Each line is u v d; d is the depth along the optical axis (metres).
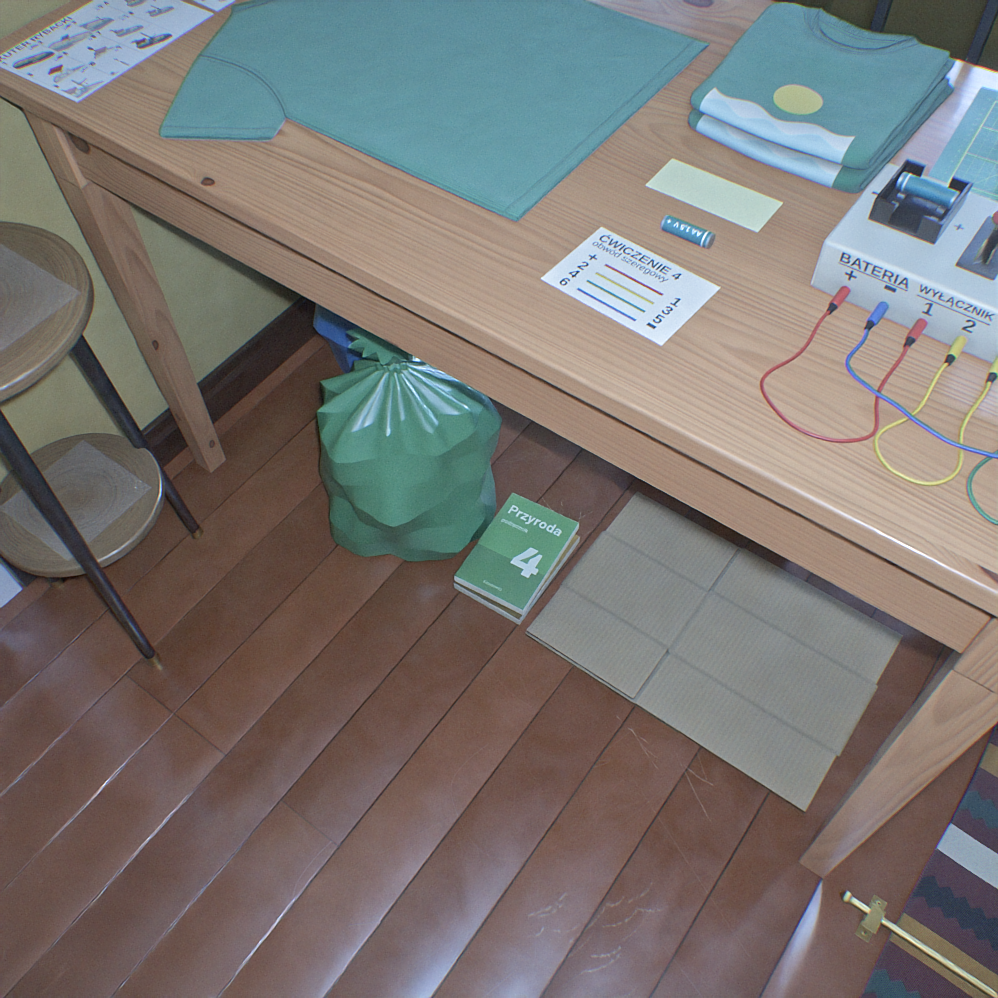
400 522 1.425
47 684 1.476
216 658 1.494
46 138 1.159
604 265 0.866
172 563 1.596
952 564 0.681
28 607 1.555
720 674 1.450
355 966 1.239
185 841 1.335
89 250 1.380
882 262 0.785
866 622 1.494
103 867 1.318
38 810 1.365
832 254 0.806
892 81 0.957
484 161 0.951
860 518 0.705
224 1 1.146
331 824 1.344
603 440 0.897
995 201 0.900
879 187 0.839
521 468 1.690
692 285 0.848
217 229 1.072
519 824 1.337
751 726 1.402
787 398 0.772
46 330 1.036
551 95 1.012
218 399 1.743
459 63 1.051
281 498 1.666
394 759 1.395
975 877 1.271
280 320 1.790
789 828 1.325
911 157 0.945
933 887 1.266
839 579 0.825
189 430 1.610
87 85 1.051
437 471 1.395
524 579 1.506
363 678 1.469
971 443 0.742
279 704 1.448
